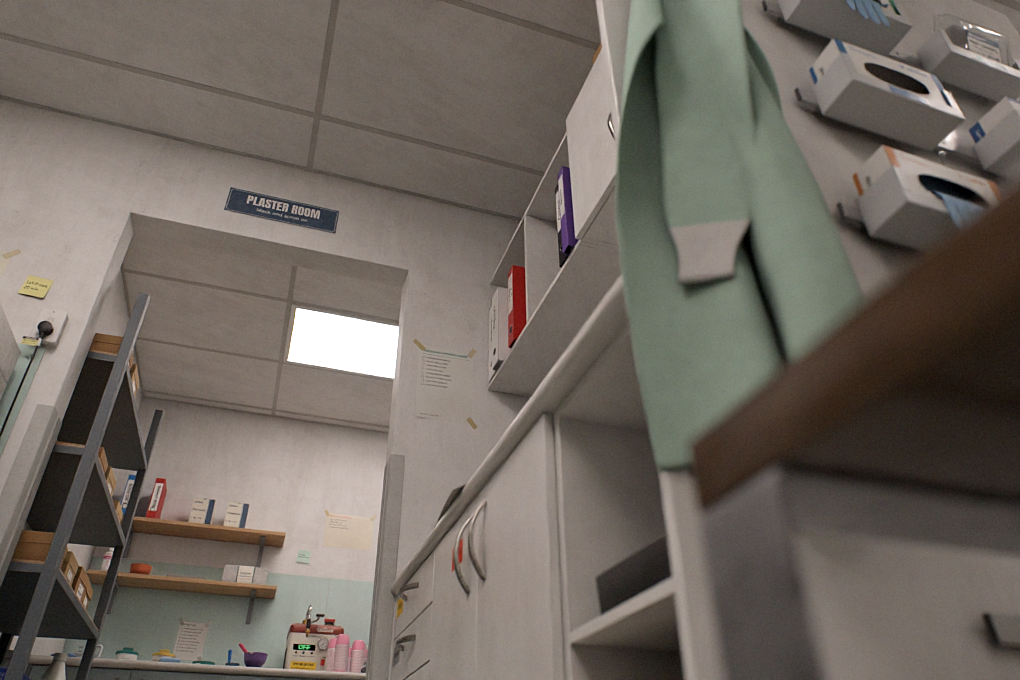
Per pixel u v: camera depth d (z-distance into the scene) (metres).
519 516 1.202
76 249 2.378
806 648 0.256
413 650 1.783
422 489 2.342
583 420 1.179
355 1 2.309
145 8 2.315
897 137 1.254
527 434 1.238
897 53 1.475
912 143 1.265
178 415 4.447
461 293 2.836
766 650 0.276
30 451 1.998
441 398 2.548
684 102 1.035
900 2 1.709
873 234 1.056
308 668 3.646
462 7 2.329
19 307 2.208
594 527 1.080
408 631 1.878
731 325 0.801
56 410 2.104
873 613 0.722
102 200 2.511
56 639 3.439
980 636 0.753
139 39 2.408
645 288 0.860
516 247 2.702
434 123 2.723
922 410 0.256
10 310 2.193
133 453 2.975
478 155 2.854
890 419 0.261
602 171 1.846
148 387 4.338
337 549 4.342
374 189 2.976
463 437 2.496
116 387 2.338
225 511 4.238
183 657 3.760
